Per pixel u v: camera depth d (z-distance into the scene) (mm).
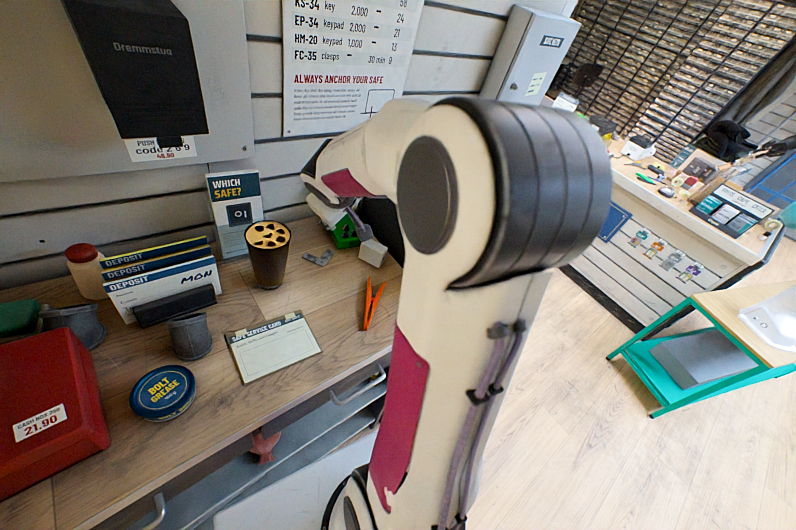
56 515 457
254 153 727
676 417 1906
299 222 947
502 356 208
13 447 424
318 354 691
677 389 1853
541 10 985
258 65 634
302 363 670
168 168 660
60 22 453
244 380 616
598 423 1749
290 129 755
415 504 275
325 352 698
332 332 735
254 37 609
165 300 629
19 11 432
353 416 1349
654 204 1958
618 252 2219
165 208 710
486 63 1003
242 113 655
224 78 597
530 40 933
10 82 464
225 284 749
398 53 791
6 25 434
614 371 2022
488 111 147
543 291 193
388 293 851
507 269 167
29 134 505
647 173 2179
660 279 2083
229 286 748
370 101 835
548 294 2356
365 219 1058
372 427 1426
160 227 732
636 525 1462
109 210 650
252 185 725
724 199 1868
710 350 1996
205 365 620
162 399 537
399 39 768
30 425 440
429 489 269
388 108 252
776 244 1938
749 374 1479
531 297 190
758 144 4061
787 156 4013
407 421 244
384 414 284
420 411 234
